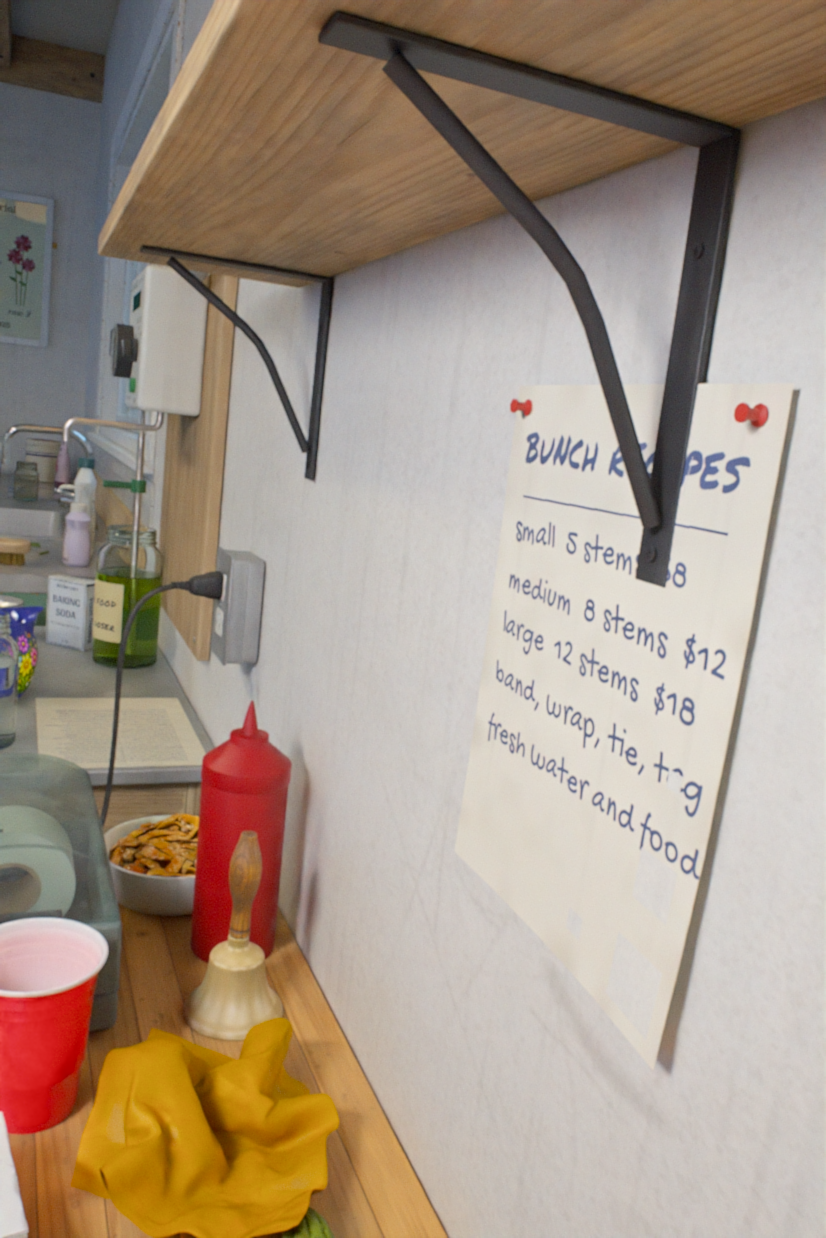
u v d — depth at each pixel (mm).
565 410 488
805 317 346
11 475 4121
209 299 843
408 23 314
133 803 1228
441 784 625
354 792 780
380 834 723
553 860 482
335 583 843
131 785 1222
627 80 341
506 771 531
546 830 489
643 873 412
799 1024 337
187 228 715
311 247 738
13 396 4125
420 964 647
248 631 1081
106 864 768
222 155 502
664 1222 401
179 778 1211
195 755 1261
